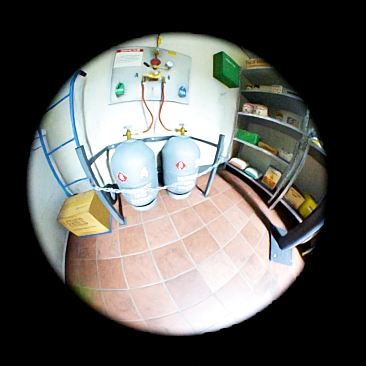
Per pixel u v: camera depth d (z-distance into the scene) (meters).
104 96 0.241
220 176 1.104
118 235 0.426
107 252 0.310
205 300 0.149
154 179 0.526
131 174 0.383
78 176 0.435
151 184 0.508
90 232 0.341
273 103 0.316
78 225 0.263
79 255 0.194
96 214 0.343
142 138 0.561
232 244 0.409
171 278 0.269
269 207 0.626
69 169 0.349
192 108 0.578
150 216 0.586
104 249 0.318
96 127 0.349
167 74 0.294
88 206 0.297
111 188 0.602
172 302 0.150
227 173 1.197
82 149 0.178
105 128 0.394
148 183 0.481
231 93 0.542
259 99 0.438
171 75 0.308
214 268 0.303
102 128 0.381
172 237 0.473
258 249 0.325
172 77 0.323
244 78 0.367
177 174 0.552
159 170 0.805
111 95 0.257
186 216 0.606
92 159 0.260
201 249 0.408
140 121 0.496
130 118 0.447
